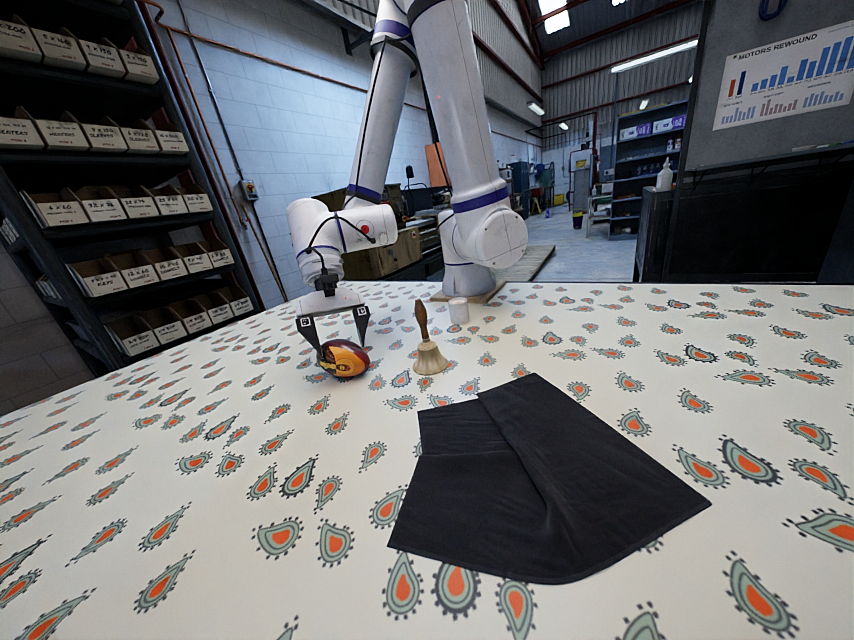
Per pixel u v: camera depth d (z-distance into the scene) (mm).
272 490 399
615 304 777
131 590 310
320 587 285
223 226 1680
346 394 586
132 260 1475
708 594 237
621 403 445
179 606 289
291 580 294
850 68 1169
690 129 1454
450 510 333
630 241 4496
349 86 3600
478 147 688
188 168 1612
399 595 269
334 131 3490
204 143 2396
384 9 684
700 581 245
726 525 279
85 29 1383
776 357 486
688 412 410
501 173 8114
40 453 566
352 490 379
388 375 628
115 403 708
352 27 3585
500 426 430
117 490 445
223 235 1687
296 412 557
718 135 1419
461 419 467
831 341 501
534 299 904
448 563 286
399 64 719
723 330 583
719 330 586
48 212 1121
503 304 907
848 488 292
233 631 264
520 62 9783
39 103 1376
